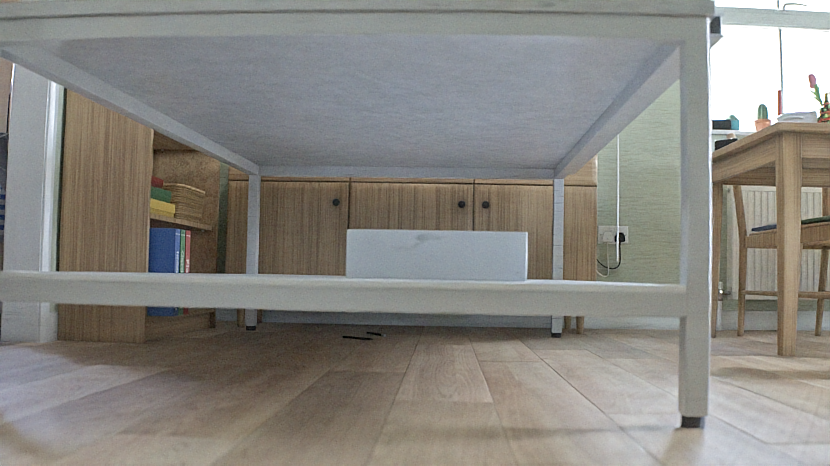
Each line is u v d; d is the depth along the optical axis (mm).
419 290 1233
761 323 3608
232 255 3235
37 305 2339
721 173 2978
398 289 1235
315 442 1077
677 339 3018
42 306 2347
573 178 3218
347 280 1239
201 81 1737
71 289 1258
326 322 3652
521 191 3221
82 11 1267
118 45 1453
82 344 2333
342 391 1557
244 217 3241
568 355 2358
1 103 3747
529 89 1767
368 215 3230
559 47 1434
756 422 1256
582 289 1222
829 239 2438
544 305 1224
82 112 2462
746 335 3256
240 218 3241
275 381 1673
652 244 3650
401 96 1865
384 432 1157
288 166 3117
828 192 3208
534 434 1160
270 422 1212
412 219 3225
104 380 1599
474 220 3225
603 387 1670
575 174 3219
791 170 2386
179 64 1592
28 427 1094
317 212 3235
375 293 1236
